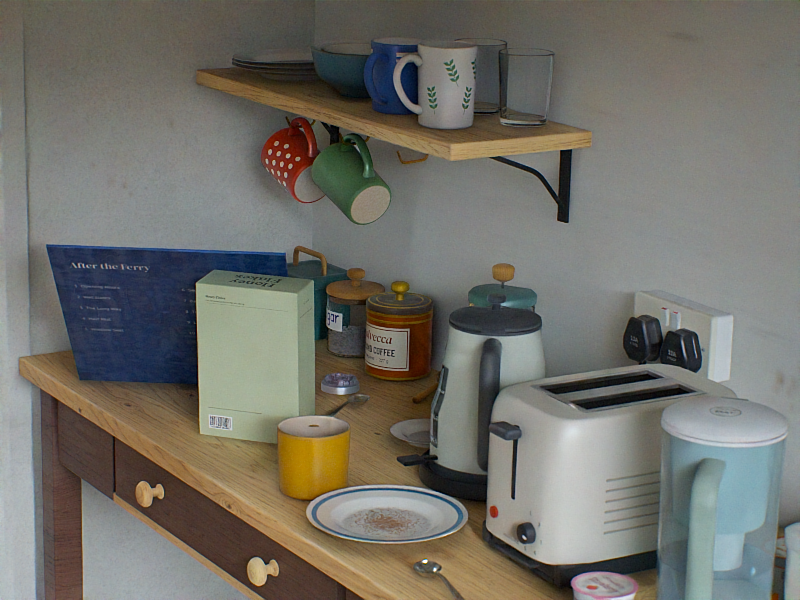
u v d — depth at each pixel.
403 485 2.557
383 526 2.404
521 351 2.495
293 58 3.123
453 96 2.642
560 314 2.785
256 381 2.680
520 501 2.262
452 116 2.649
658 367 2.402
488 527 2.330
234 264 2.708
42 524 3.178
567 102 2.718
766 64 2.391
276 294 2.634
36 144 3.031
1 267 3.029
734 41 2.432
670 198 2.564
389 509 2.459
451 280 3.000
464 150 2.571
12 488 3.117
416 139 2.621
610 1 2.618
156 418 2.790
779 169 2.393
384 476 2.587
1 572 3.146
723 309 2.504
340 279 3.178
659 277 2.600
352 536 2.338
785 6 2.354
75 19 3.020
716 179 2.487
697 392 2.307
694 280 2.543
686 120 2.521
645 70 2.576
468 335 2.495
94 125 3.075
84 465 2.970
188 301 2.782
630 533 2.262
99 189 3.103
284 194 3.282
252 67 3.059
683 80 2.517
